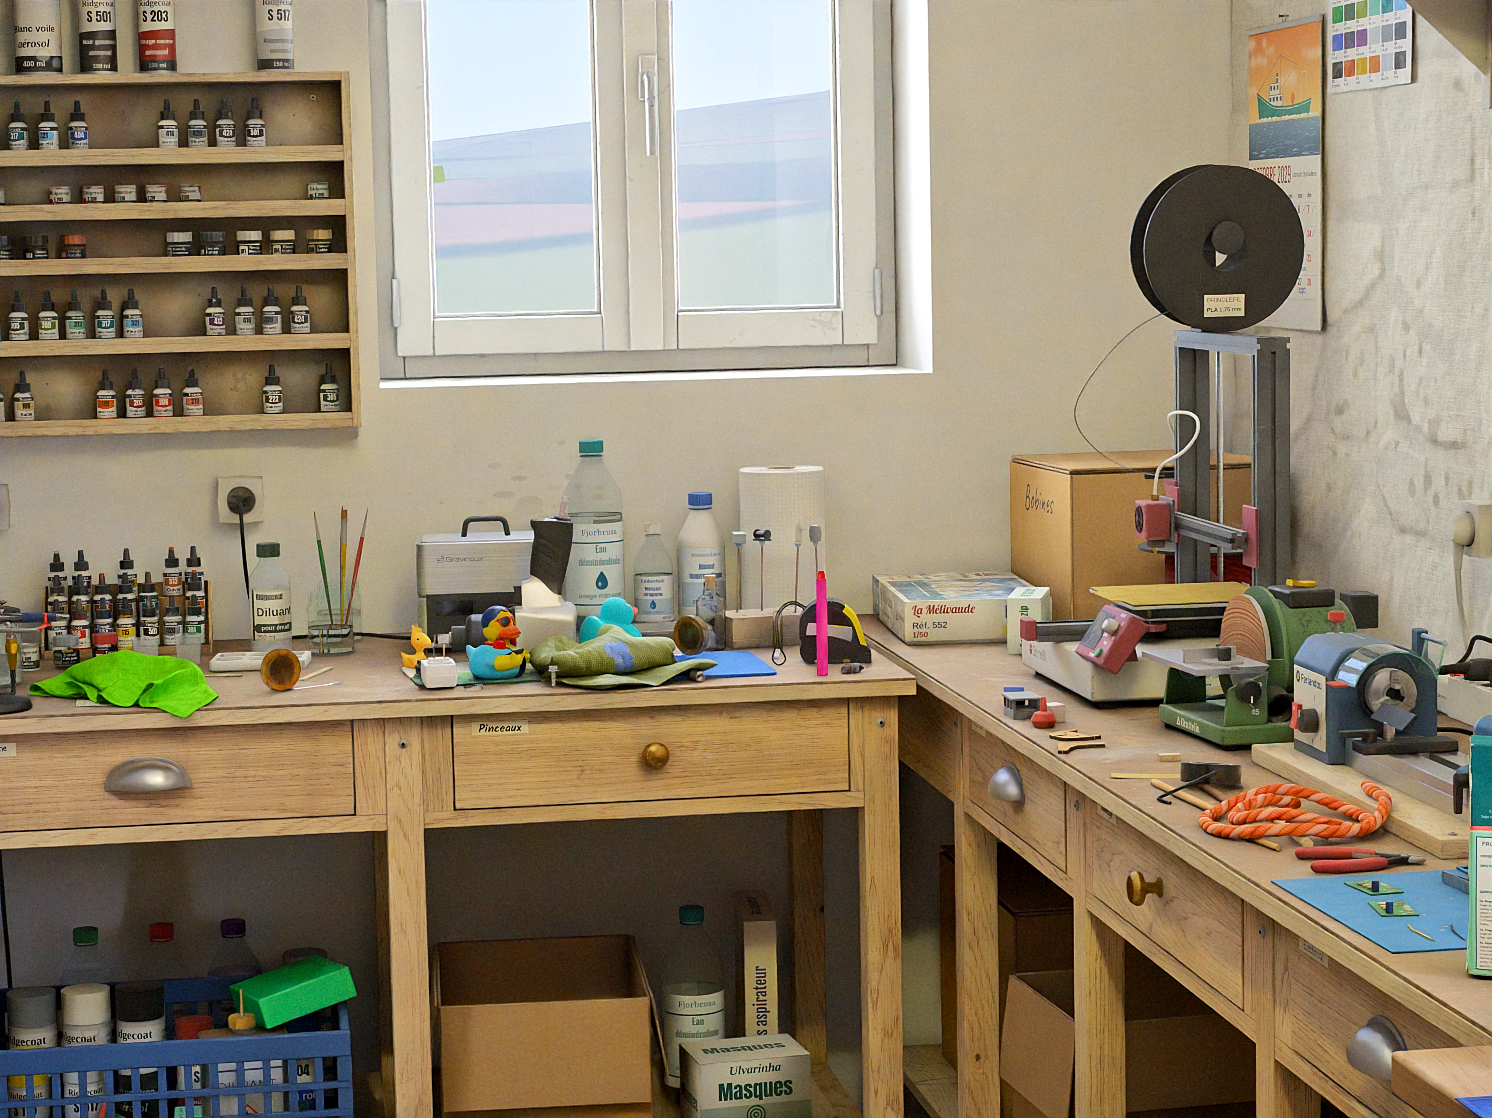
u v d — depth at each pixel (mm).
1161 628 3624
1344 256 4046
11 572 4292
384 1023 4363
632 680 3785
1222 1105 3628
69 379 4272
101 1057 3809
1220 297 3701
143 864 4361
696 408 4419
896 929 3900
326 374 4290
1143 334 4511
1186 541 3853
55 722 3680
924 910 4548
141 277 4273
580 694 3777
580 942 4260
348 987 3966
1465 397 3672
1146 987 3868
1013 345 4482
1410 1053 1871
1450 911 2467
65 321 4230
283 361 4315
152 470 4308
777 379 4433
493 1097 3887
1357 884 2565
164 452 4308
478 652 3875
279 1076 3920
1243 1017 2750
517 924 4454
